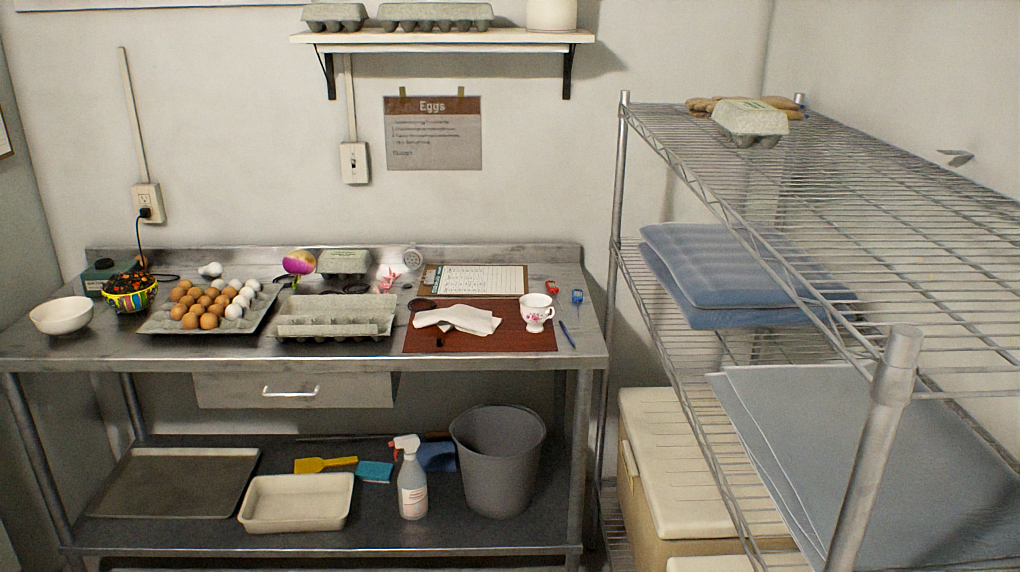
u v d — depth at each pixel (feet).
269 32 6.272
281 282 6.676
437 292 6.463
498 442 7.177
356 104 6.571
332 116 6.610
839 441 3.264
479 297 6.398
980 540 2.663
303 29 6.273
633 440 5.822
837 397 3.609
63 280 7.218
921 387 3.577
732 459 5.552
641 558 5.657
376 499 6.943
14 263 6.414
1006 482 2.877
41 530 6.734
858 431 3.335
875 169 3.710
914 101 4.186
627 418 6.101
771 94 6.384
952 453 3.142
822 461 3.122
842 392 3.649
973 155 3.625
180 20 6.197
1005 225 3.427
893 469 3.070
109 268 6.342
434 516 6.733
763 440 3.289
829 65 5.262
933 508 2.830
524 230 7.154
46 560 6.793
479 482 6.492
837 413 3.476
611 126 6.736
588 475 8.504
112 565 7.137
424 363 5.420
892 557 2.605
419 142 6.739
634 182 6.978
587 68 6.501
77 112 6.501
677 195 7.048
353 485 7.131
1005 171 3.419
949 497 2.892
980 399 3.619
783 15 6.075
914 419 3.406
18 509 6.394
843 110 5.066
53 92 6.413
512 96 6.588
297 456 7.548
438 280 6.715
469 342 5.609
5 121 6.267
